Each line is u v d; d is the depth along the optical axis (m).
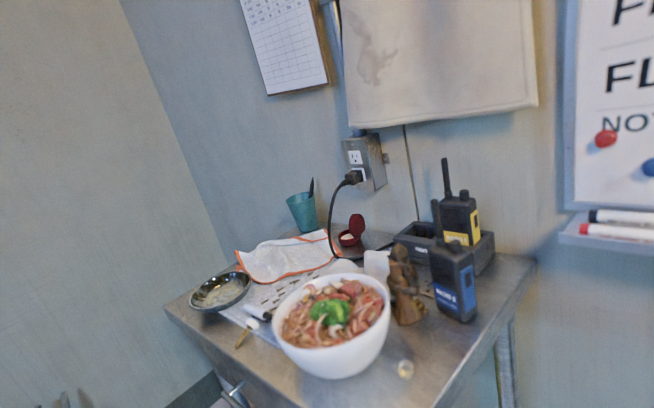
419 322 0.581
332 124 0.876
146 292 1.498
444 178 0.655
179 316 0.768
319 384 0.518
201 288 0.793
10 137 1.176
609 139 0.500
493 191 0.673
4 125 1.166
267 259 0.892
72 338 1.342
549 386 0.777
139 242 1.458
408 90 0.642
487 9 0.498
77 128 1.282
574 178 0.561
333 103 0.845
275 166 1.116
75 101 1.271
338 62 0.786
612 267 0.594
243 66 1.012
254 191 1.269
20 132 1.189
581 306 0.656
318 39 0.756
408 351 0.533
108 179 1.362
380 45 0.623
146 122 1.429
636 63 0.467
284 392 0.520
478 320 0.556
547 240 0.645
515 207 0.658
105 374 1.430
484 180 0.676
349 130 0.847
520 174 0.628
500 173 0.650
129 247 1.435
